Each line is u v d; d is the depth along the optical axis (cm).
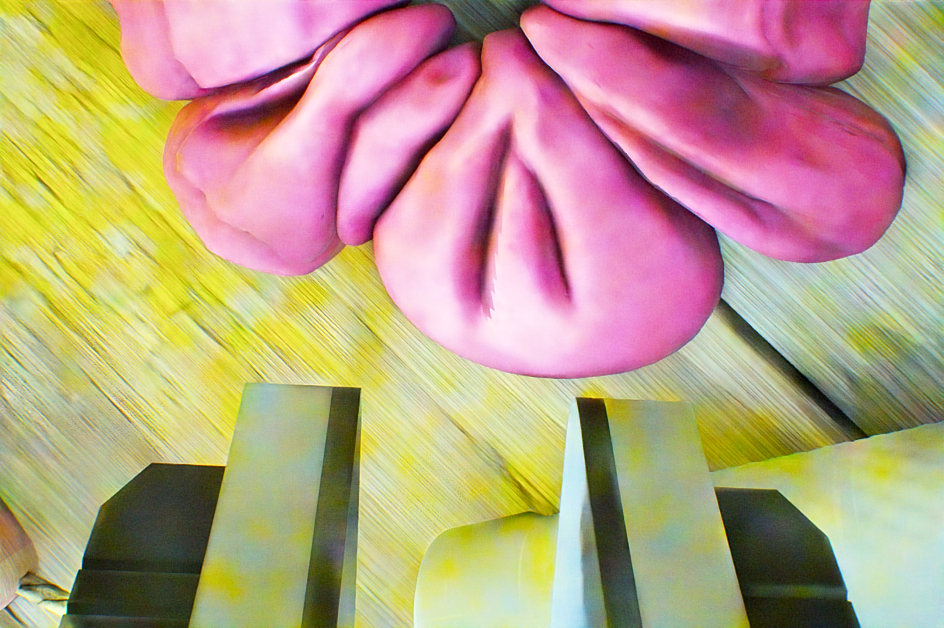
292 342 27.9
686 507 9.4
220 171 24.9
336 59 23.8
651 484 9.6
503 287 23.6
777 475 23.6
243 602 8.4
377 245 24.7
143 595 9.1
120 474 29.5
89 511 29.8
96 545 9.5
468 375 27.1
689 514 9.4
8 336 29.6
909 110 24.2
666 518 9.3
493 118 23.3
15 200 29.0
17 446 30.0
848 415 25.4
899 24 24.0
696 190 22.8
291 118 24.3
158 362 28.8
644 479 9.7
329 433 10.0
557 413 26.8
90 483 29.7
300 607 8.4
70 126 28.3
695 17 21.8
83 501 29.8
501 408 27.1
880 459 22.9
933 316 24.7
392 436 27.7
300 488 9.4
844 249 23.1
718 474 24.5
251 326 28.1
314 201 24.4
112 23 27.7
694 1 21.9
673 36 22.8
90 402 29.3
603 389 26.5
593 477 9.7
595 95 22.7
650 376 26.2
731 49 22.4
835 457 23.4
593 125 23.5
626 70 22.8
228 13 23.9
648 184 23.5
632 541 9.1
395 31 23.8
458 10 25.8
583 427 10.2
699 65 23.2
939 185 24.3
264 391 10.4
